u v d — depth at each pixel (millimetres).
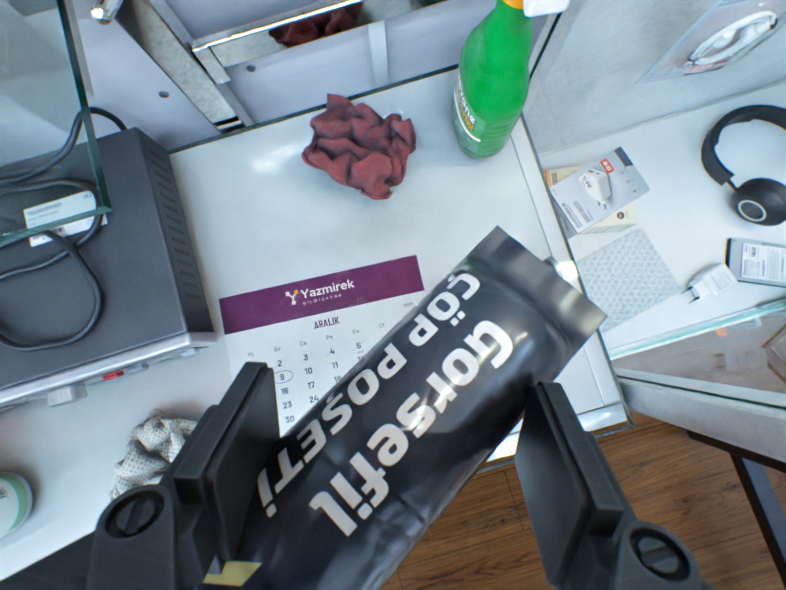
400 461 101
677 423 324
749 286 661
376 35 390
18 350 338
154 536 70
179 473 79
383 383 110
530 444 110
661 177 687
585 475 83
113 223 361
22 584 68
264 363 112
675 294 664
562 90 504
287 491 100
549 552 93
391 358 115
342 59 424
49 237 352
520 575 1282
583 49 430
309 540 95
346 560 96
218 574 92
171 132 458
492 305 116
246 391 101
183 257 380
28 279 358
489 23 284
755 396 265
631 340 659
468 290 120
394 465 101
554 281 149
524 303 120
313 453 104
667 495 1293
